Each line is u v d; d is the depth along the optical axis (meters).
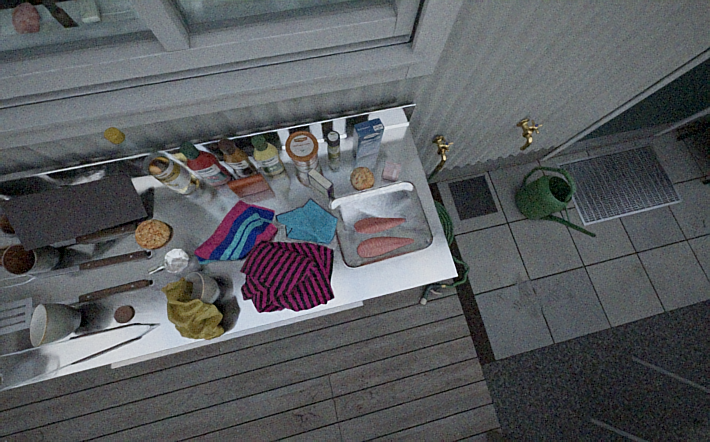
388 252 0.825
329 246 0.828
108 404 1.457
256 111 0.782
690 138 2.016
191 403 1.472
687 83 1.283
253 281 0.753
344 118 0.829
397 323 1.614
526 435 1.497
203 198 0.850
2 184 0.750
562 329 1.642
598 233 1.803
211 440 1.434
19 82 0.555
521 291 1.689
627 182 1.901
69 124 0.645
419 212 0.857
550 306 1.673
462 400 1.525
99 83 0.599
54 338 0.673
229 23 0.585
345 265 0.794
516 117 1.234
